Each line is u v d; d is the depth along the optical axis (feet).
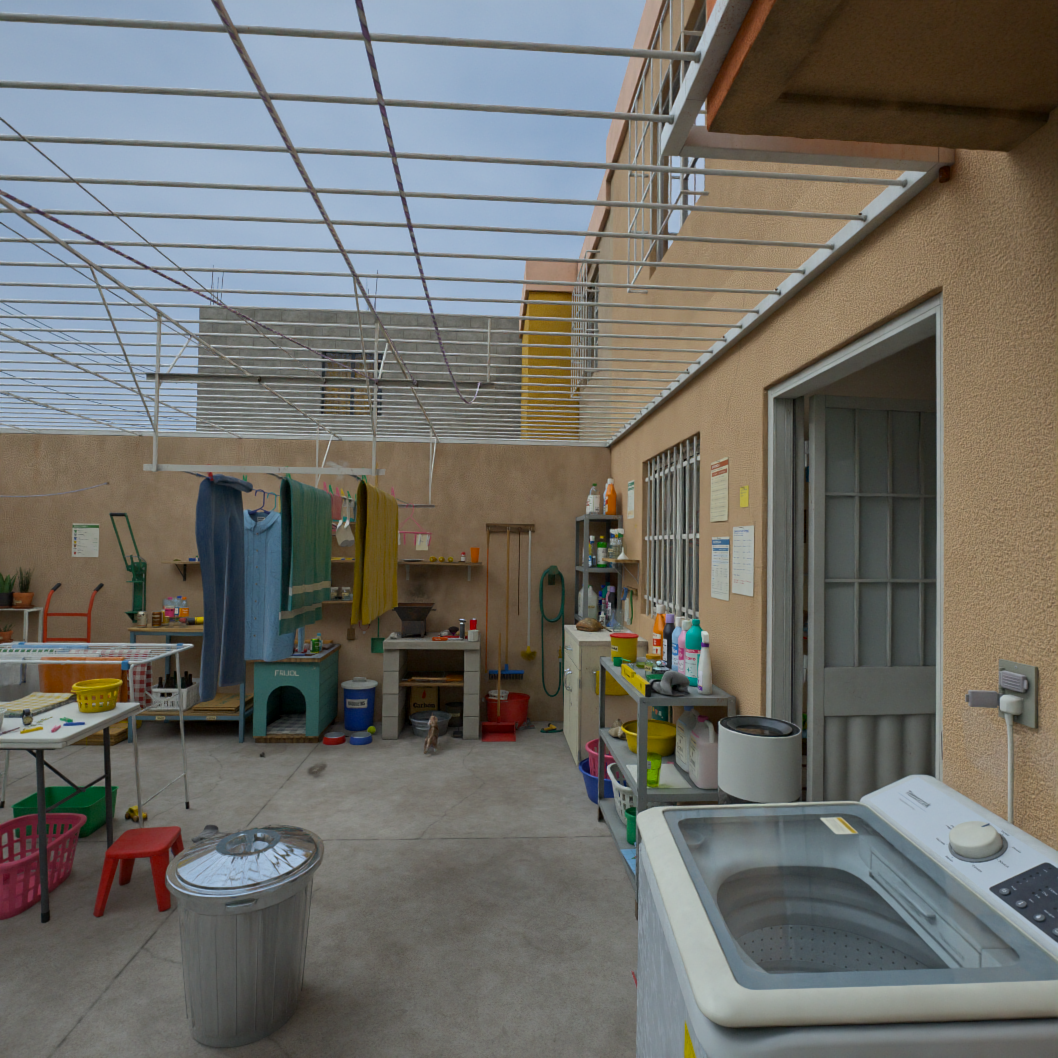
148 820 10.971
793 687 7.666
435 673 17.160
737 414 8.671
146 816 11.023
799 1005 2.458
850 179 4.901
